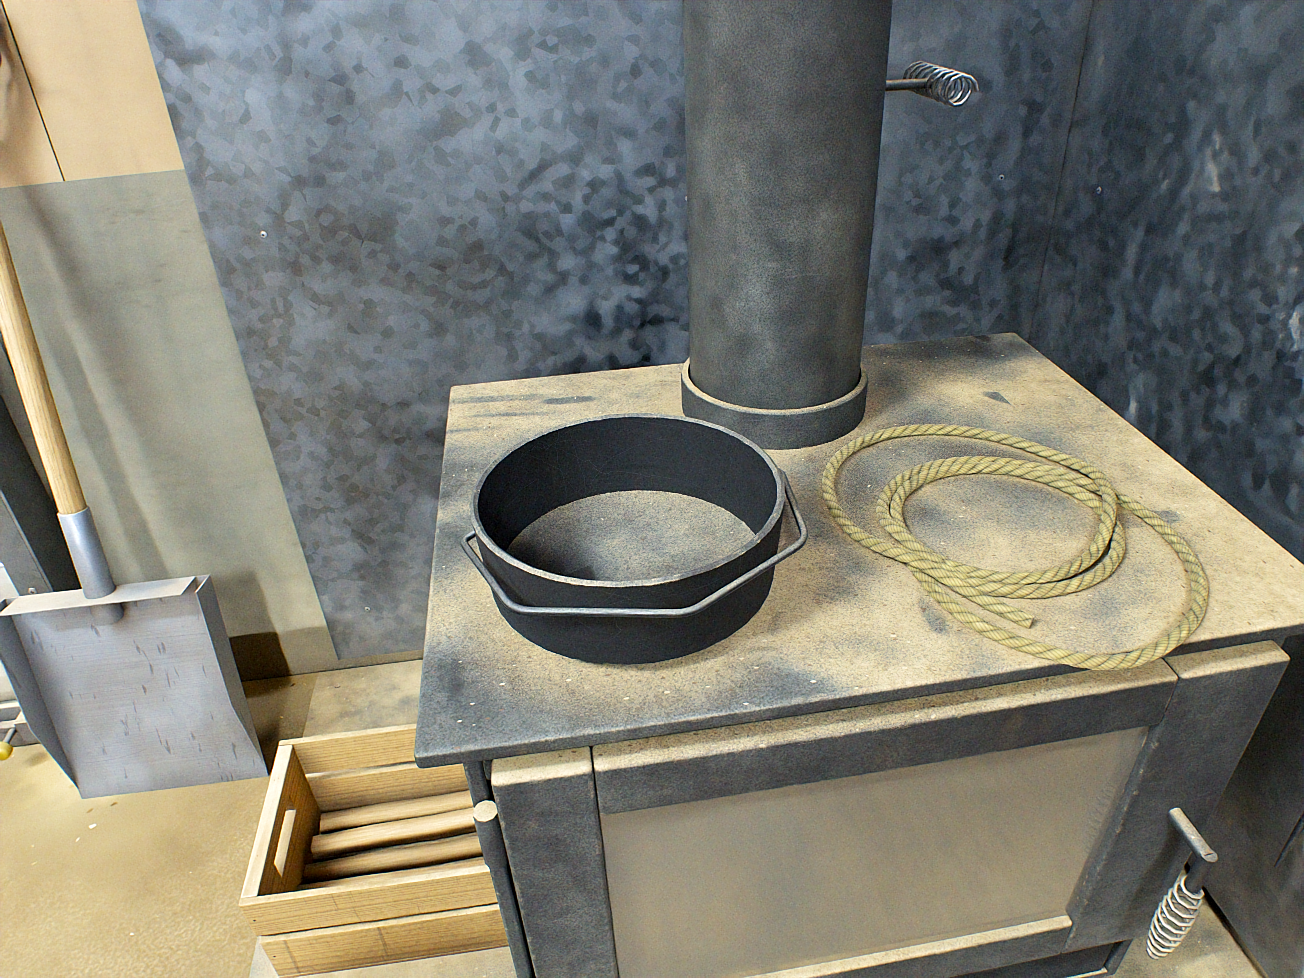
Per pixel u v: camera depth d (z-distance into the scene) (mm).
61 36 926
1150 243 1007
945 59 1060
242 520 1292
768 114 598
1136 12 975
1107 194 1074
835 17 566
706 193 657
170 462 1223
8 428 1140
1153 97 968
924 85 666
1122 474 684
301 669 1462
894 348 899
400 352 1159
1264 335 856
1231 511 636
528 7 962
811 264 656
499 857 539
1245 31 826
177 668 1205
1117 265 1073
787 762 526
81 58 941
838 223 646
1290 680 869
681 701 500
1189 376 971
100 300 1087
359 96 984
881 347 902
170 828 1212
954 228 1183
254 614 1387
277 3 921
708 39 596
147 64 956
